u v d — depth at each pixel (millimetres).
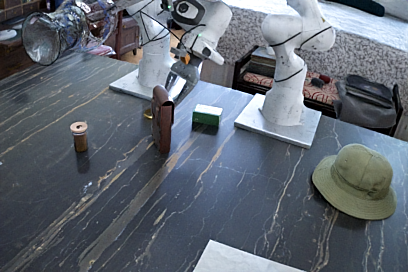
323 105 2083
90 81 1473
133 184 940
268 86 2209
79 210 837
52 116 1204
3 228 751
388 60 2224
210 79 2999
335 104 2037
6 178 902
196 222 842
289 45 1100
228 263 743
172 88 1428
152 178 968
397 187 1011
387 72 2275
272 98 1238
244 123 1233
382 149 1199
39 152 1019
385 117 1897
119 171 981
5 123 1140
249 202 917
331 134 1257
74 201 861
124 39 3448
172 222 835
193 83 1035
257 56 2251
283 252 778
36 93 1347
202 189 947
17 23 2143
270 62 2229
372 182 875
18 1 2268
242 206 902
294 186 986
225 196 930
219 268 730
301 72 1149
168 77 1091
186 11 992
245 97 1454
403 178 1054
